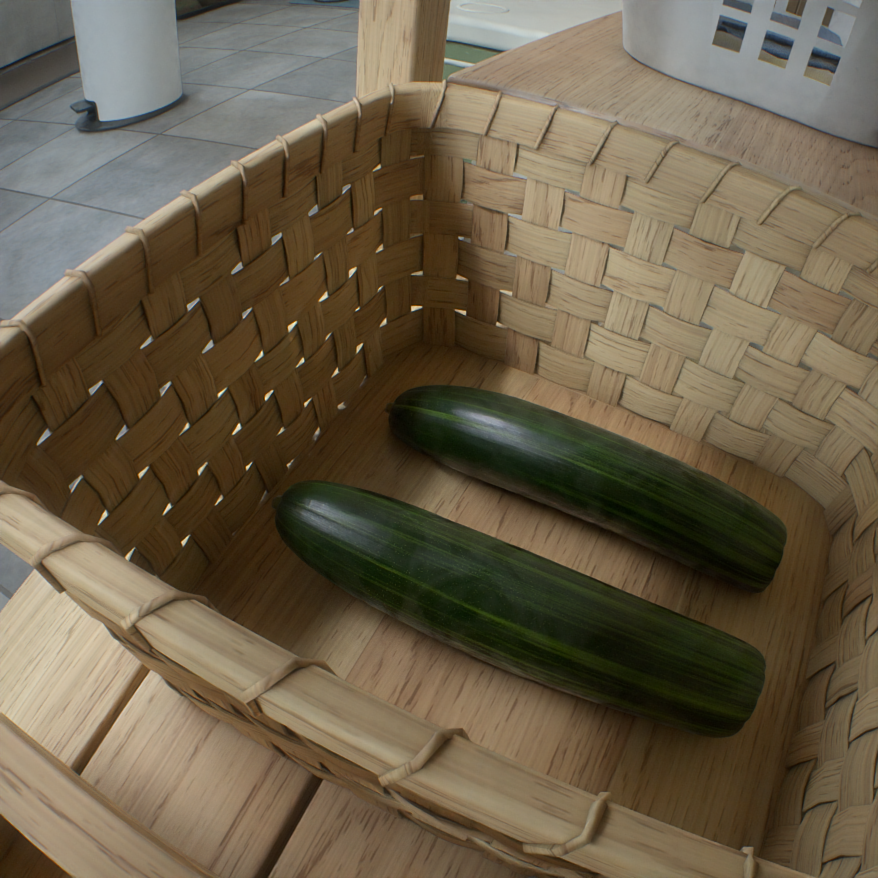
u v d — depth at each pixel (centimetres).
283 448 31.4
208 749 24.5
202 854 22.2
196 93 143.1
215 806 23.3
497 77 38.2
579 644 24.7
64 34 179.2
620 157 28.2
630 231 30.8
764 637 30.6
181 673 17.8
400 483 32.7
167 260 19.9
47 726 23.5
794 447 35.3
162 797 23.0
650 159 27.8
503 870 23.8
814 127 42.6
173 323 21.8
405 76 32.0
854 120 40.9
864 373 31.0
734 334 32.3
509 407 30.9
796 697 29.1
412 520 25.7
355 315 33.2
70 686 24.7
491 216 32.7
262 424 29.0
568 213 31.3
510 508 32.7
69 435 18.9
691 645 24.8
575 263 32.9
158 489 24.1
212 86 146.6
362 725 11.1
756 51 39.1
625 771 26.2
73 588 12.6
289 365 29.3
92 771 22.9
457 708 26.8
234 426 27.3
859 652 26.2
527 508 32.9
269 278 25.7
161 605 11.6
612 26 53.2
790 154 37.7
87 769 22.9
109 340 19.1
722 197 27.8
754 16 36.8
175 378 23.0
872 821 19.0
